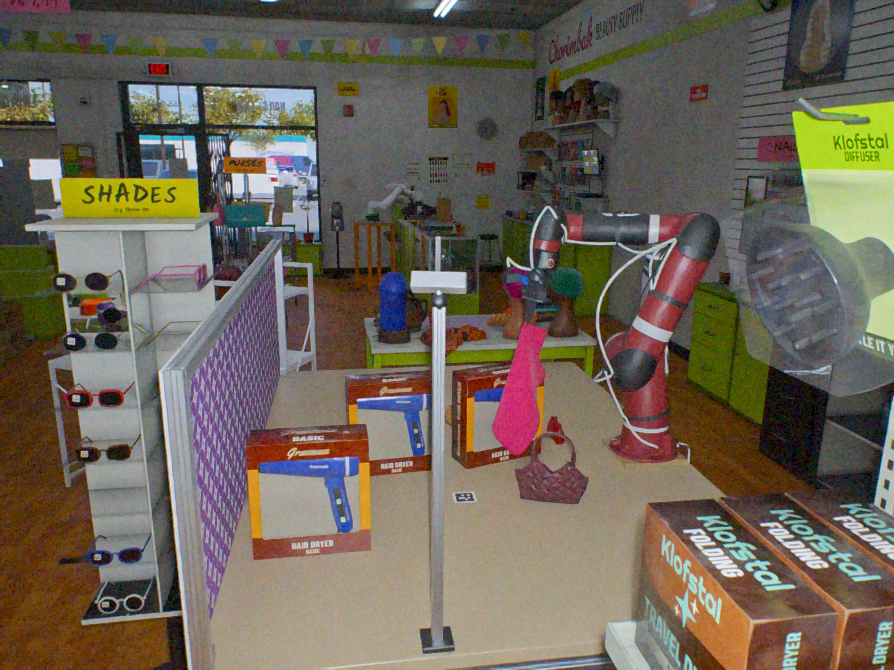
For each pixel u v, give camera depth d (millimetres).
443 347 1150
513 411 1964
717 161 5618
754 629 553
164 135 9610
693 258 1767
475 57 10229
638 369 1847
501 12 9168
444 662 1268
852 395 3725
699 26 5816
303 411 2488
